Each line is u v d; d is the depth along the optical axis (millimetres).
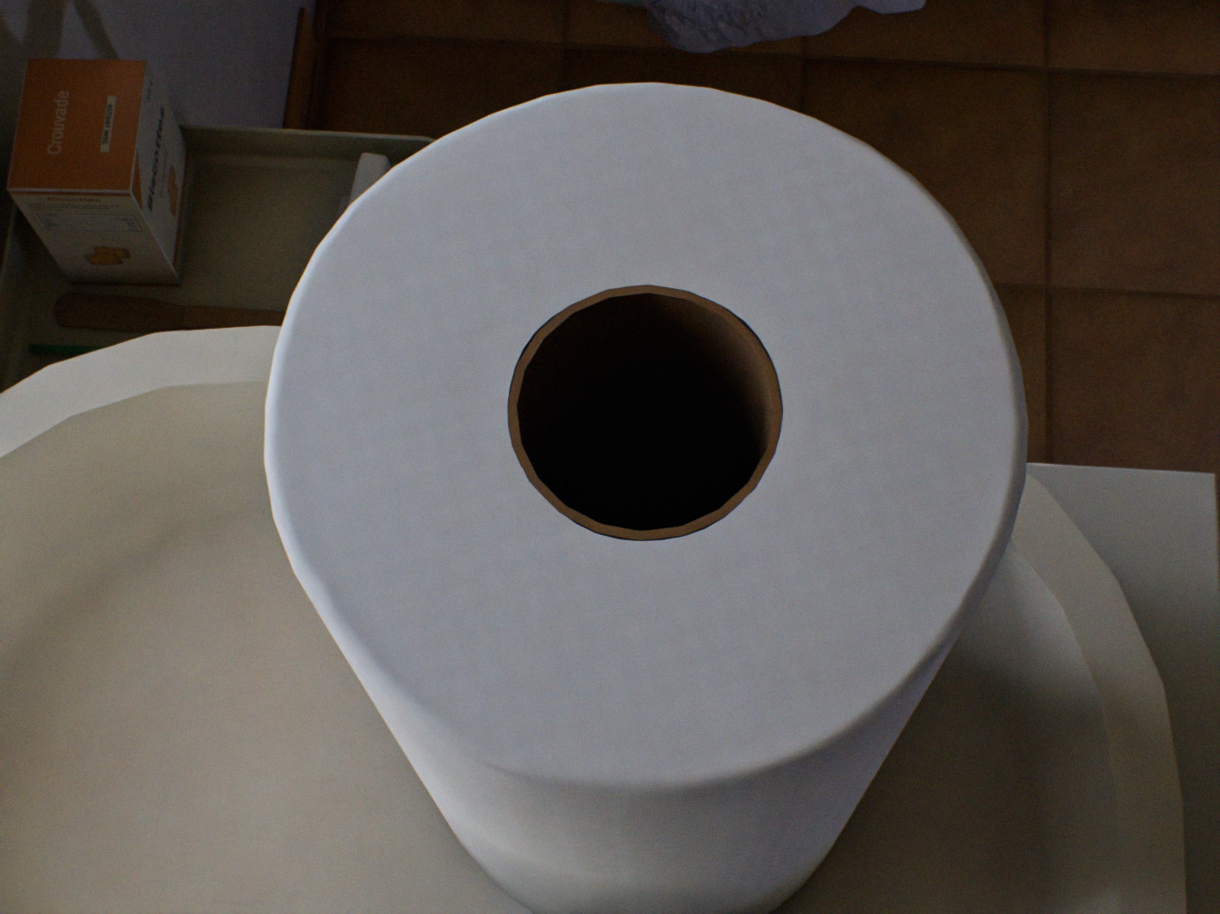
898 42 2103
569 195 316
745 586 293
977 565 293
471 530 297
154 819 533
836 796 346
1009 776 531
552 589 293
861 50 2101
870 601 292
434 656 290
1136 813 480
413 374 306
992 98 2077
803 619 291
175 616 553
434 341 308
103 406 522
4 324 1172
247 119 1850
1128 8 2112
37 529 542
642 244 313
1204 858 527
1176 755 536
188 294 1200
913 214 314
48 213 1109
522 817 327
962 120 2069
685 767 284
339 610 293
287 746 539
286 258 1207
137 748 540
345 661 547
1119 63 2089
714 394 341
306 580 295
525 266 312
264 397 530
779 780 290
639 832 319
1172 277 2002
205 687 545
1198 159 2048
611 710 287
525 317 309
